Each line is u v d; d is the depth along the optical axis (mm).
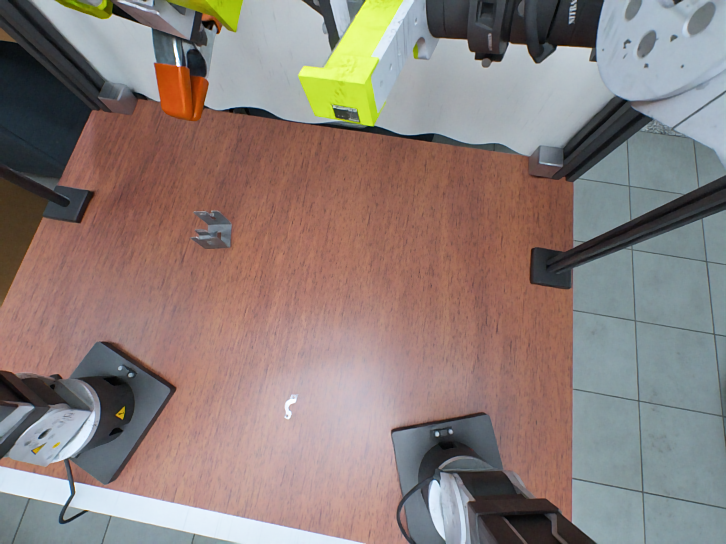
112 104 558
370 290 494
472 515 245
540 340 473
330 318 483
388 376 462
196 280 500
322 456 435
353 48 131
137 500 426
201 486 427
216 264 506
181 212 530
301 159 554
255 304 489
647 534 1030
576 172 513
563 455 434
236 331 479
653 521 1039
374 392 456
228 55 480
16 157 1155
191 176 547
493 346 472
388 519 416
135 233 520
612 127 414
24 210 1121
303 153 557
